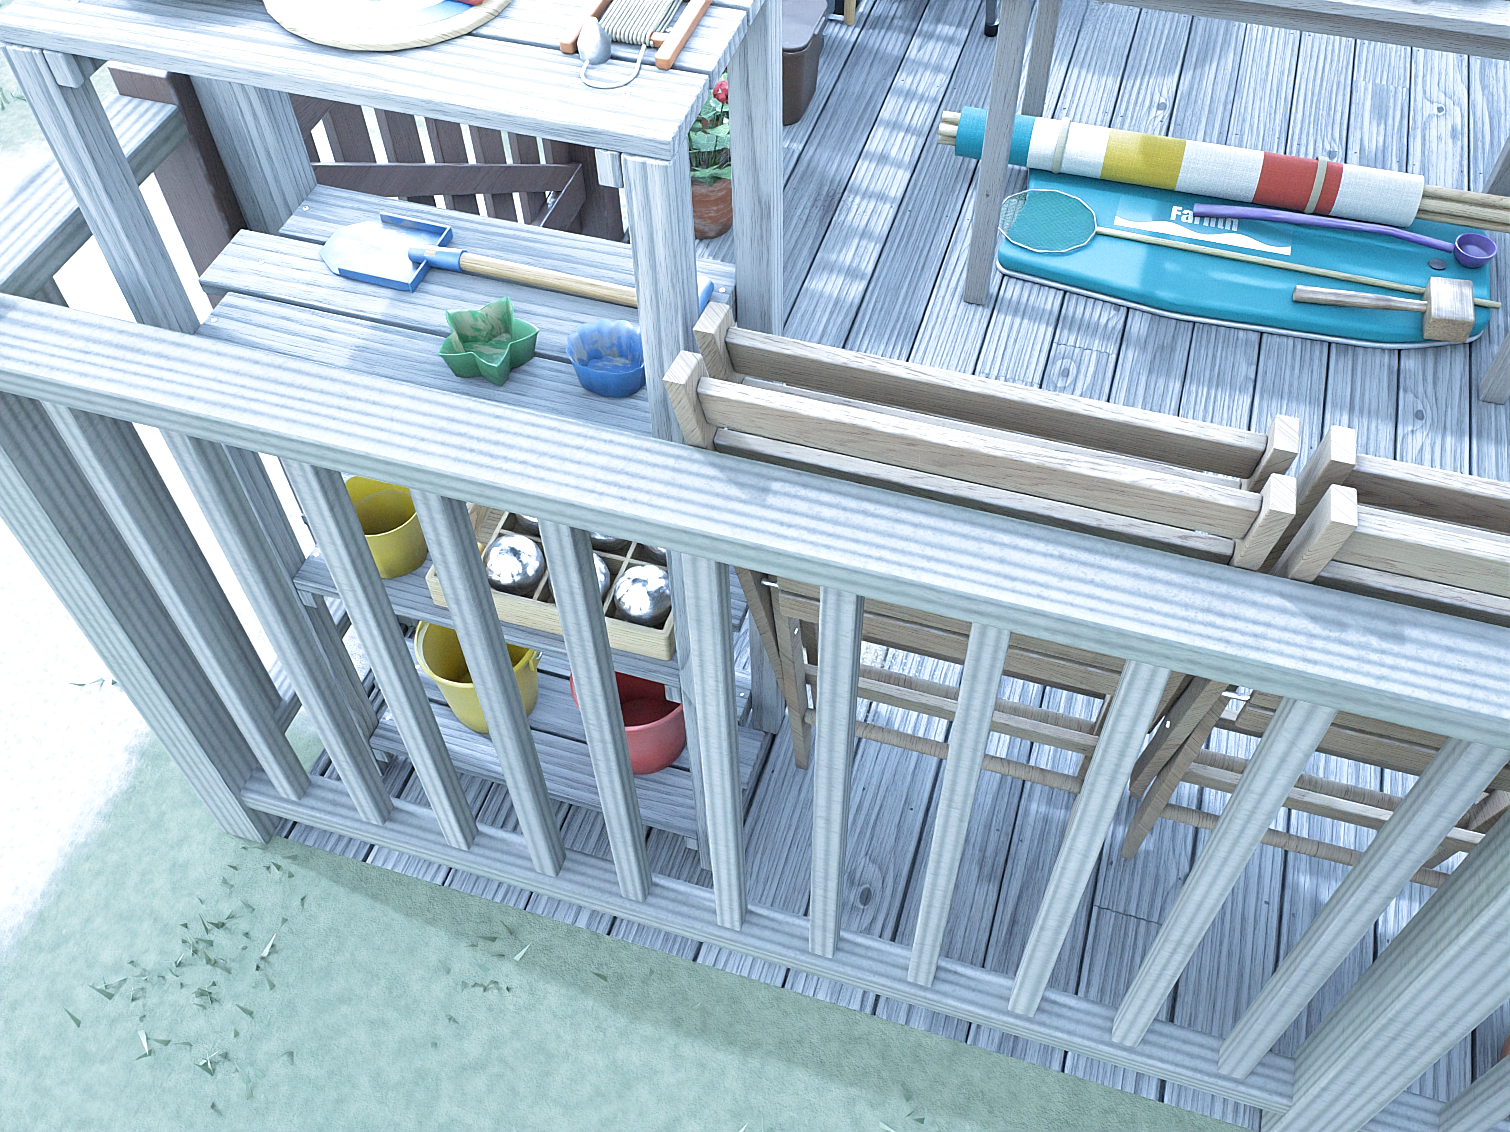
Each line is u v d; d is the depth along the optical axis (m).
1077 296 2.656
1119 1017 1.605
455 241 1.443
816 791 1.380
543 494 1.086
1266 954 1.838
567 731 1.953
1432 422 2.436
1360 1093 1.483
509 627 1.600
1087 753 1.747
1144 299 2.601
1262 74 3.111
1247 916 1.871
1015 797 1.987
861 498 1.074
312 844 1.962
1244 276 2.607
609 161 1.005
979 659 1.121
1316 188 2.644
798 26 2.897
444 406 1.145
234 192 1.544
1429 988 1.264
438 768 1.639
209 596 1.725
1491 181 2.735
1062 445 1.122
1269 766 1.112
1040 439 1.127
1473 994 1.248
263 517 1.561
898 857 1.932
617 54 1.045
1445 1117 1.554
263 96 1.386
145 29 1.078
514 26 1.071
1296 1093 1.578
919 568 1.030
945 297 2.665
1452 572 0.964
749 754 1.925
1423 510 1.024
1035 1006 1.624
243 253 1.437
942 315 2.630
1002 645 1.097
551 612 1.556
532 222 2.477
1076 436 1.072
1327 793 1.779
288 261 1.428
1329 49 3.168
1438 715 0.959
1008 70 2.250
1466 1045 1.756
